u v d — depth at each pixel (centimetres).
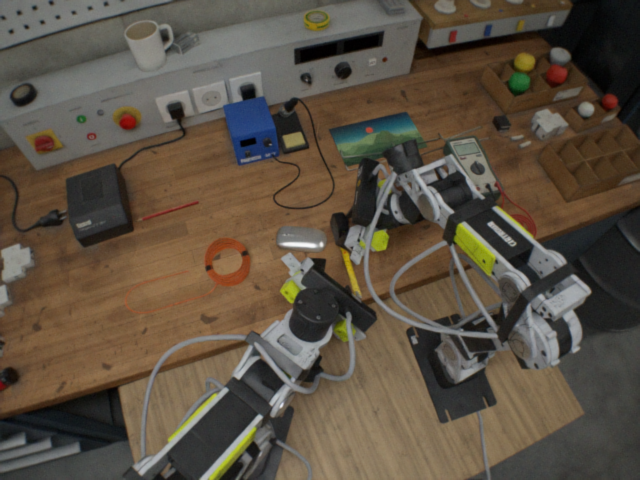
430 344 90.9
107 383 81.8
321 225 99.9
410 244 97.5
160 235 98.3
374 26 107.4
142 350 84.9
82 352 84.3
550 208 102.8
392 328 93.7
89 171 98.8
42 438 112.1
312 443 81.9
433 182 71.5
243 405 54.1
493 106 120.2
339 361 90.0
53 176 106.9
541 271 55.1
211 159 109.4
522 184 106.4
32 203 102.6
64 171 107.6
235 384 55.4
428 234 98.9
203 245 97.0
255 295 91.2
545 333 51.3
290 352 60.8
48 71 99.1
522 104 116.4
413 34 113.9
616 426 158.3
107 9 91.1
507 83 117.8
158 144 111.2
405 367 89.4
